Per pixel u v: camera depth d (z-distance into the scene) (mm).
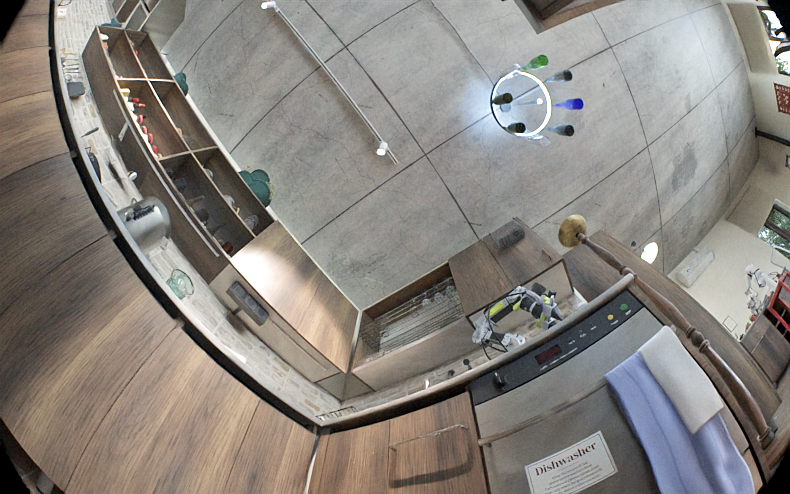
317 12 1775
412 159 2353
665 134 2006
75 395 239
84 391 273
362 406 1739
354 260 2789
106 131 999
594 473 320
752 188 1748
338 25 1841
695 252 2559
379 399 1716
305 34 1867
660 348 381
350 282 2903
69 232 395
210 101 2086
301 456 777
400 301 2296
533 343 717
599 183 2349
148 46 1270
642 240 2600
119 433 304
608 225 2541
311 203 2542
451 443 619
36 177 267
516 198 2469
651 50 1595
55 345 243
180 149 1407
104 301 460
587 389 464
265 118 2193
